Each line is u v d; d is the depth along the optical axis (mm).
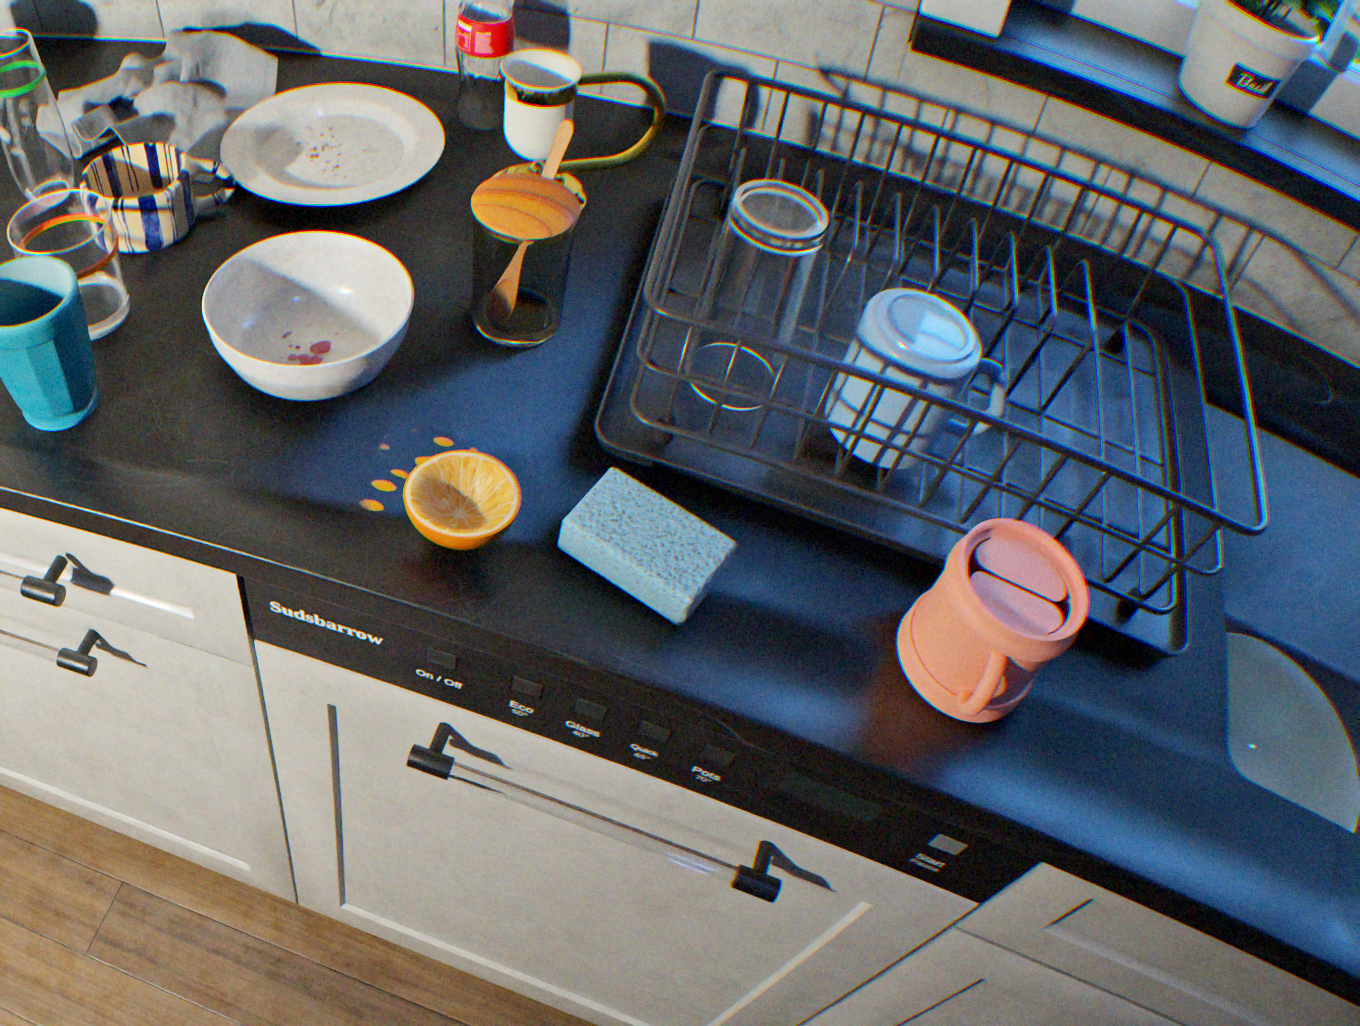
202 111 928
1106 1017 661
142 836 1518
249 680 932
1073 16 575
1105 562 538
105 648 1015
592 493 638
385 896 1279
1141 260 644
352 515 706
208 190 879
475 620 655
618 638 628
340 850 1207
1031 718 543
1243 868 469
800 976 894
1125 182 601
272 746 1050
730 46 725
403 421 729
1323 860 452
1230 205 548
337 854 1212
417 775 952
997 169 671
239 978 1540
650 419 653
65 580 924
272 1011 1511
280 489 727
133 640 970
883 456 594
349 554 694
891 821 629
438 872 1131
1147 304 630
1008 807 528
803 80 714
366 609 700
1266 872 464
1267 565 683
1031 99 601
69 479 772
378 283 737
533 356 729
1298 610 689
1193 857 482
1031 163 558
